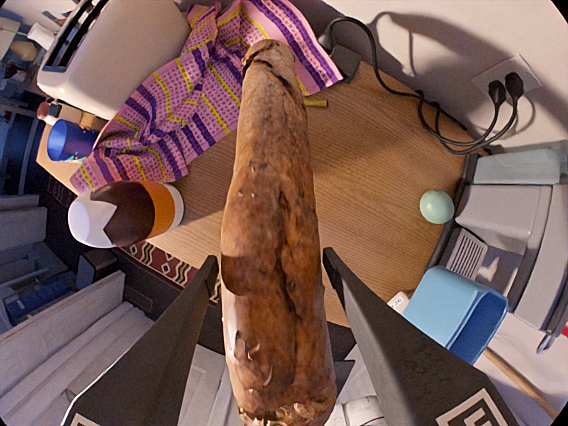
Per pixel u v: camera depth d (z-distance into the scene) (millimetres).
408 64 282
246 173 102
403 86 306
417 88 331
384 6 186
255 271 81
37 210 1122
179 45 269
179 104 296
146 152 321
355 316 60
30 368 343
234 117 316
